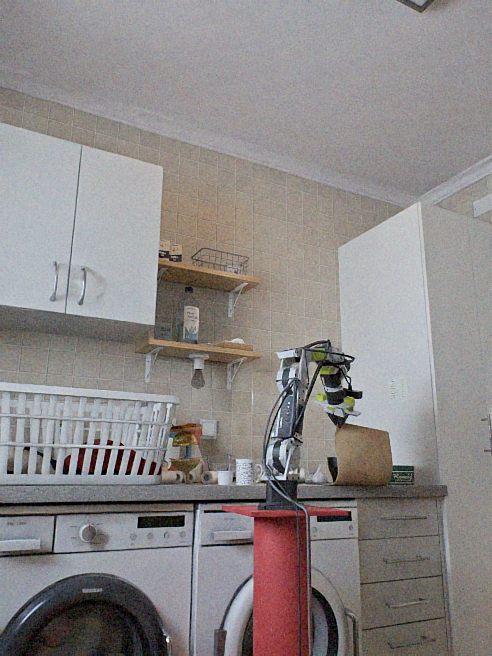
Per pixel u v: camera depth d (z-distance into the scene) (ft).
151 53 7.110
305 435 8.461
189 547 5.317
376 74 7.449
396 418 7.824
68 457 5.221
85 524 4.887
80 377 7.063
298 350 5.435
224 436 7.817
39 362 6.862
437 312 7.609
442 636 6.473
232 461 7.788
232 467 7.151
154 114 8.265
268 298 8.720
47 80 7.570
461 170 9.776
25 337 6.851
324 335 9.080
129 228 6.703
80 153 6.627
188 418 7.623
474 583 6.805
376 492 6.336
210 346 7.334
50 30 6.754
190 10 6.445
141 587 5.026
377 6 6.368
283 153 9.303
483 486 7.261
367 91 7.781
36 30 6.756
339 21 6.583
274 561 4.630
